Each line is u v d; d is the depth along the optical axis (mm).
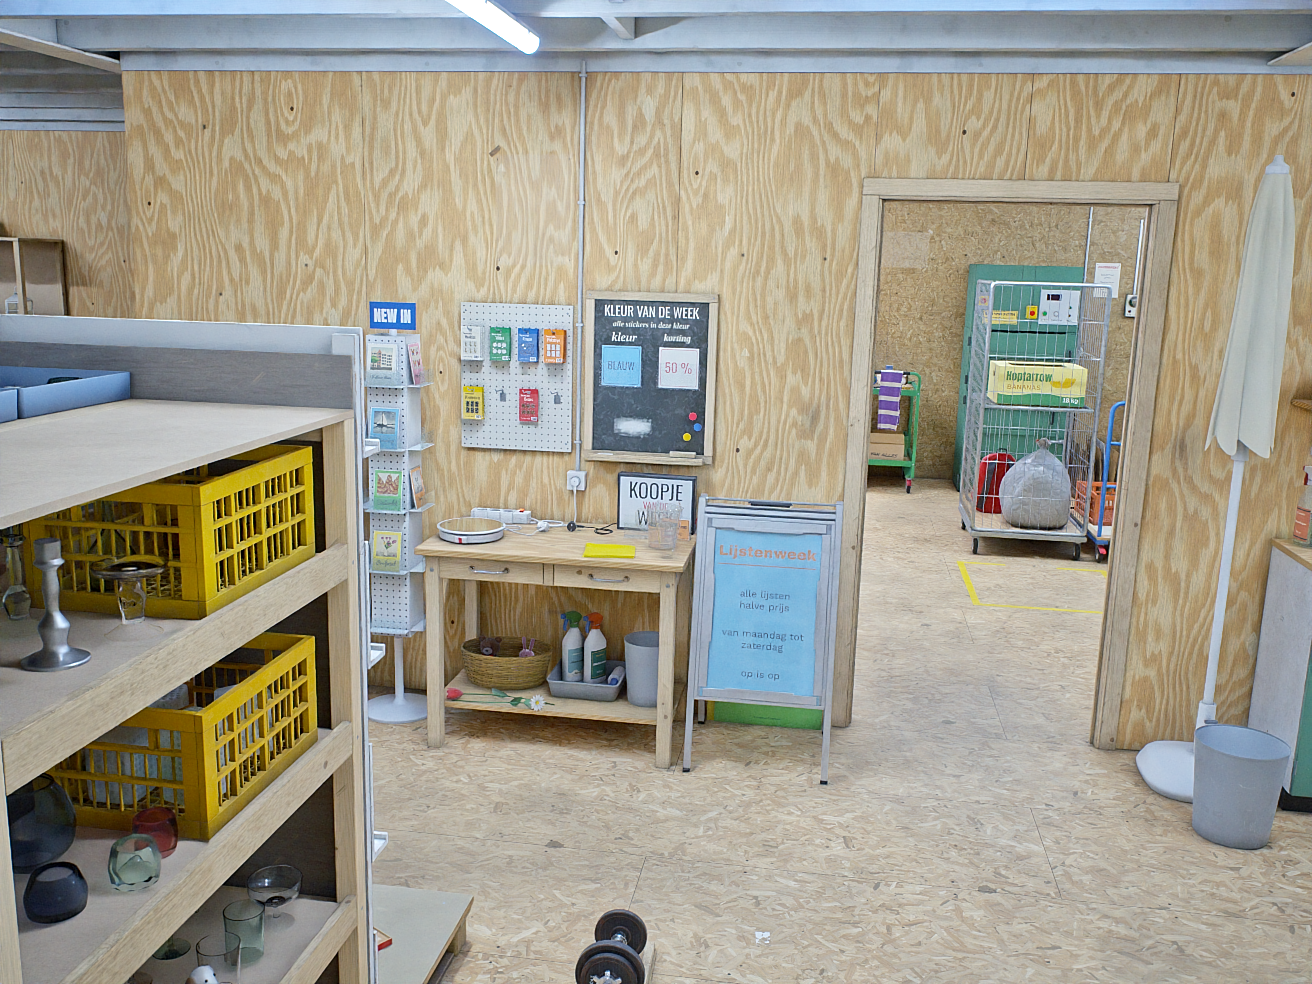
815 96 4189
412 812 3831
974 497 7346
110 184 7151
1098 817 3925
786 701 4126
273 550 2036
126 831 1880
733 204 4308
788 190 4267
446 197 4470
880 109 4163
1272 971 3085
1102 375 7081
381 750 4299
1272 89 3955
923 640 5721
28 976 1503
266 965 2159
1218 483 4232
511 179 4418
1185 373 4176
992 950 3146
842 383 4373
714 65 4217
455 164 4440
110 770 1929
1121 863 3625
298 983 2112
